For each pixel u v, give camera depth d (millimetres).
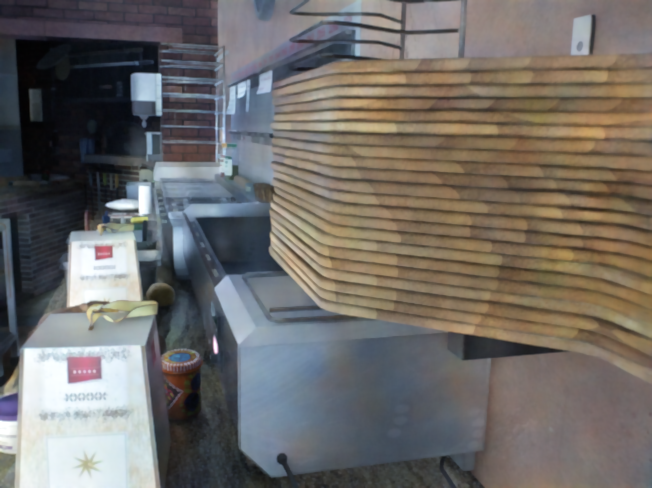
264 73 2750
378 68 450
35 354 903
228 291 1088
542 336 437
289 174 617
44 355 905
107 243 1743
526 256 433
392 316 484
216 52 4296
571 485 817
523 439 922
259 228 2278
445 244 454
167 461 1072
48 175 5723
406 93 446
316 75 517
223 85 4037
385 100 457
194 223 2167
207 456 1103
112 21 4289
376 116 461
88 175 6035
